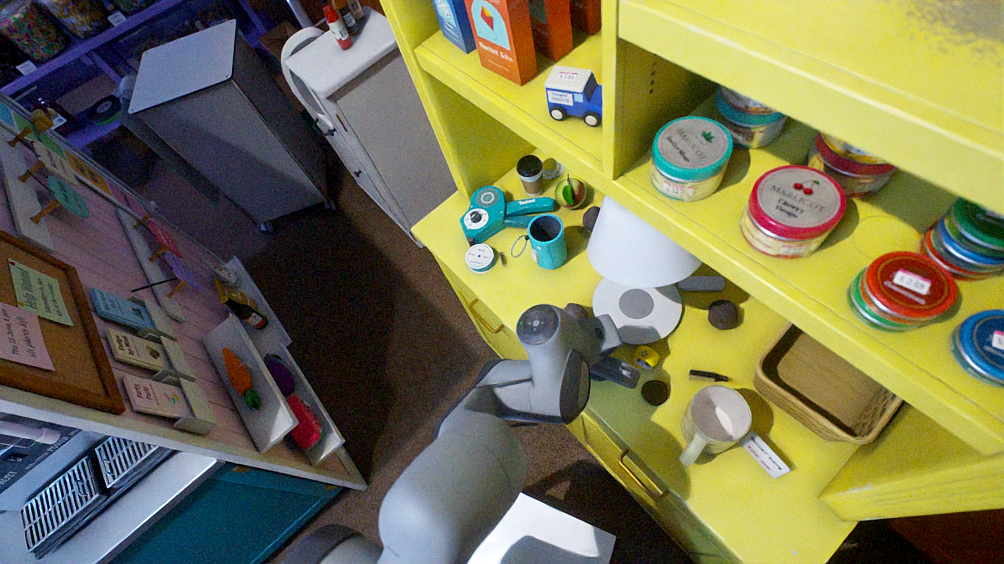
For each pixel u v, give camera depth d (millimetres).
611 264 771
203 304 1813
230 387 1435
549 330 692
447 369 2037
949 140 299
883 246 531
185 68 1961
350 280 2369
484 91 790
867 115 328
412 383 2039
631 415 938
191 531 1325
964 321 461
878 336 488
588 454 1763
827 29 359
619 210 738
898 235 534
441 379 2021
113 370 1038
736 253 562
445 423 592
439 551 412
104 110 2796
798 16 371
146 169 3145
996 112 297
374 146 1741
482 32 748
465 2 724
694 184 579
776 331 960
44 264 1082
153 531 1206
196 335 1547
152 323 1279
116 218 1702
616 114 550
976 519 1119
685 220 597
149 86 1949
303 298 2374
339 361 2161
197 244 2346
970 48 324
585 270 1113
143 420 999
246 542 1565
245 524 1492
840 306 510
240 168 2240
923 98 313
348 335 2218
